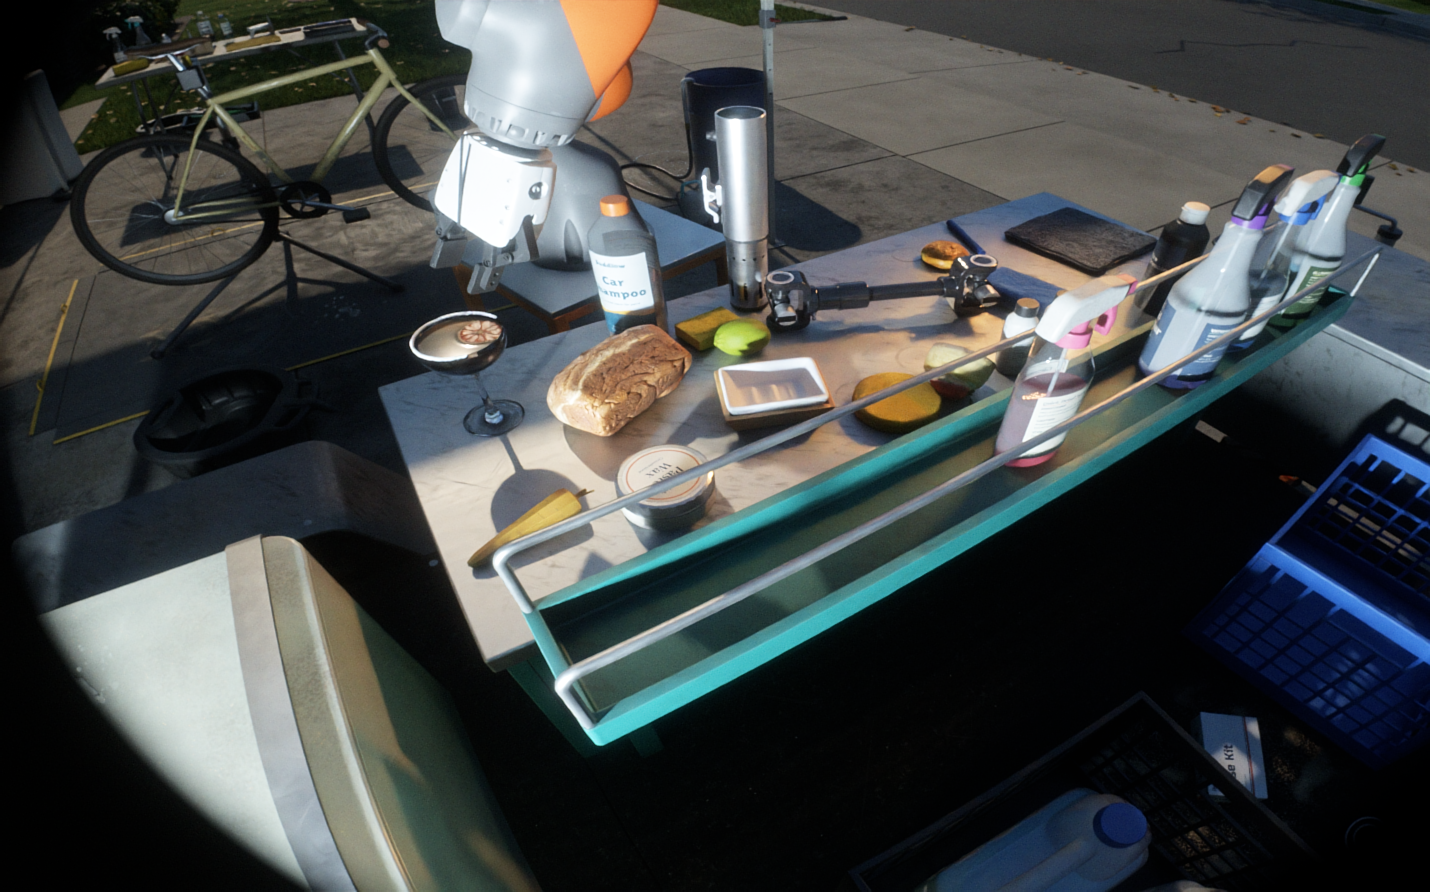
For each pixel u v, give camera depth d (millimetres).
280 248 2931
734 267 966
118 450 1863
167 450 1794
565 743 821
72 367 2191
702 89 3084
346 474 1065
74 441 1882
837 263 1141
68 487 1723
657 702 479
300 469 1024
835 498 678
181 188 2182
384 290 2629
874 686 895
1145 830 518
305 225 3122
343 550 1073
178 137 2121
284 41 3621
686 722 851
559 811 749
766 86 2484
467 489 725
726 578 601
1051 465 717
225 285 2503
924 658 929
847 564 614
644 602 579
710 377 888
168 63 3370
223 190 3520
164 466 1684
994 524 629
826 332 974
